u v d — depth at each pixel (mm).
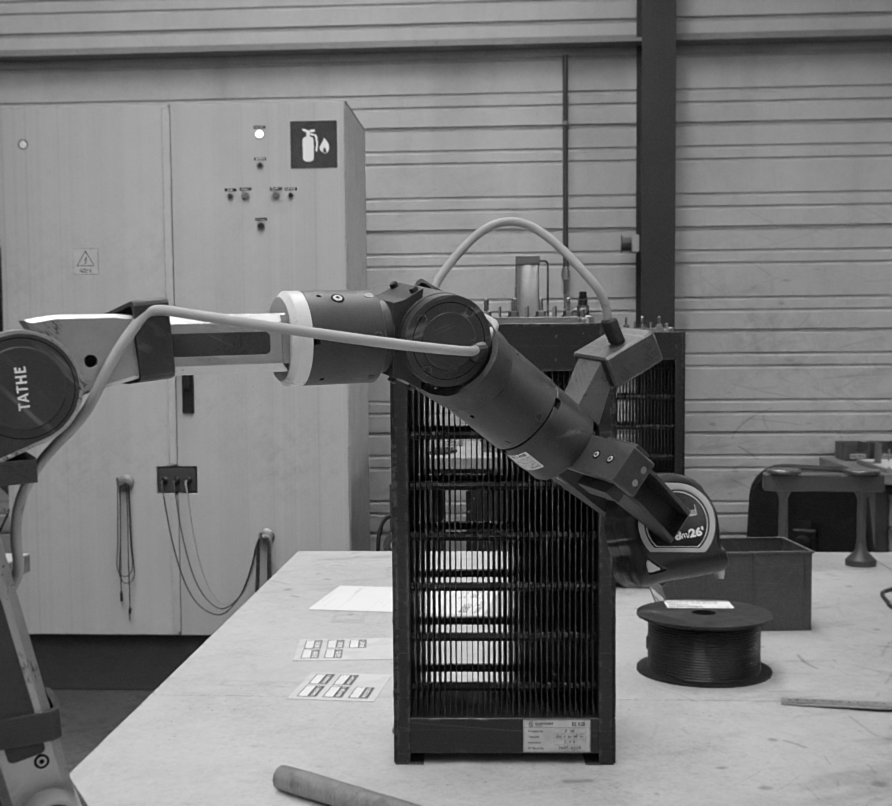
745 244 5391
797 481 2468
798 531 3731
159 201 4517
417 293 757
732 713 1489
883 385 5394
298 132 4465
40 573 4642
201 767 1313
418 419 1420
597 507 900
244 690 1607
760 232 5383
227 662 1751
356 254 4762
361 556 2632
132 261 4538
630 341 835
